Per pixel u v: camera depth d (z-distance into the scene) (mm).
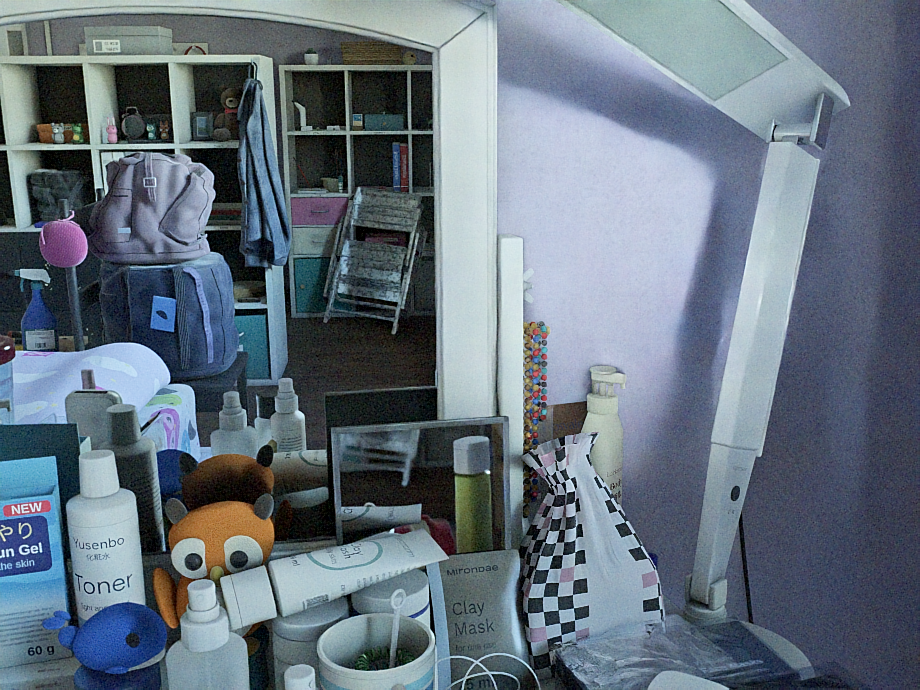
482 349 779
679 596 1109
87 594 684
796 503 1141
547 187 953
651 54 709
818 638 1197
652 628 769
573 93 942
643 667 705
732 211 1031
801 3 1009
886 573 1215
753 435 816
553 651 752
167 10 675
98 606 684
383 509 744
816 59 1029
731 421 793
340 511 736
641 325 1020
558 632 750
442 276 758
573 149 954
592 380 918
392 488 743
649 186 991
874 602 1218
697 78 749
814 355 1106
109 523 675
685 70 736
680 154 996
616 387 1025
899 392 1162
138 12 672
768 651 726
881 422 1162
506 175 936
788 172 794
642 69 962
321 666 618
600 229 981
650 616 768
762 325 799
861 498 1175
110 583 683
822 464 1143
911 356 1157
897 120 1081
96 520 671
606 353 1013
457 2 710
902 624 1243
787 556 1153
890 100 1072
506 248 755
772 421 1105
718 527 799
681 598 1111
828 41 1029
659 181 994
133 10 670
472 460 753
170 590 719
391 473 741
